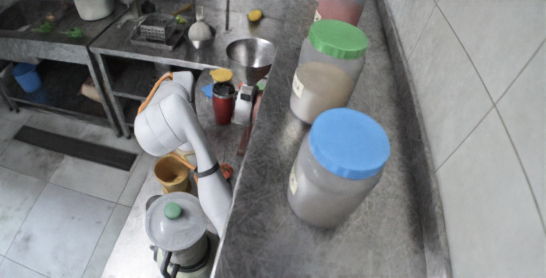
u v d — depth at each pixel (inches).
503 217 10.03
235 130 47.72
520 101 10.16
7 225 60.93
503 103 11.24
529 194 8.91
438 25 18.64
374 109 21.19
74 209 67.68
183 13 70.38
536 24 9.39
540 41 9.16
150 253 33.50
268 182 16.05
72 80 86.00
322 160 11.38
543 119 8.78
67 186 71.24
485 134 12.24
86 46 57.90
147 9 67.70
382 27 30.49
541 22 9.09
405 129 20.32
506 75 11.21
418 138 18.20
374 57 25.98
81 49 58.40
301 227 14.62
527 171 9.24
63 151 78.43
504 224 9.88
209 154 20.91
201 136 20.45
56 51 60.66
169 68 75.34
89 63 62.25
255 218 14.59
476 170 12.45
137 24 63.95
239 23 69.96
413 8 23.77
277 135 18.27
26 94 79.61
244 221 14.41
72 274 57.81
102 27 62.89
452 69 16.14
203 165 20.81
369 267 13.67
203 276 28.43
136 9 63.91
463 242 12.19
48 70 87.79
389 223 15.37
